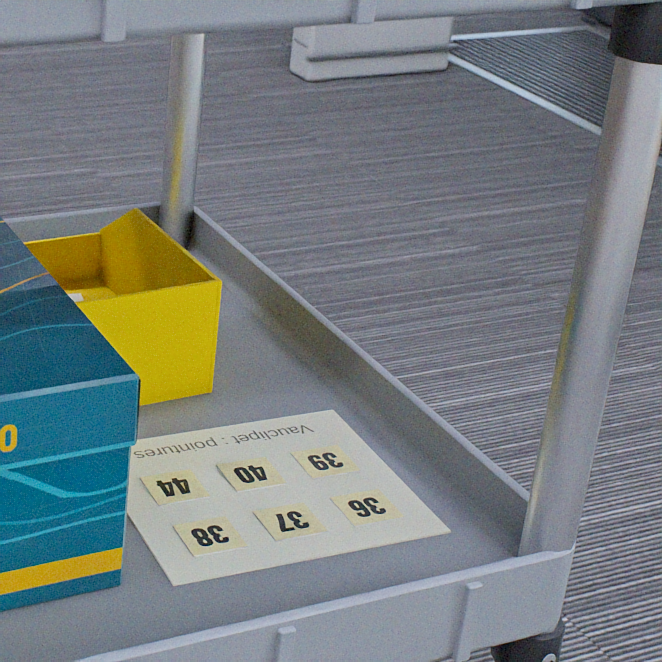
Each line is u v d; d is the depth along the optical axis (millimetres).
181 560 724
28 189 2602
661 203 2679
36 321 698
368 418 861
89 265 1007
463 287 2306
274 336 953
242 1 512
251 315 979
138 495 775
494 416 1939
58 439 649
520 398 1987
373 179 2725
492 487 762
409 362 2068
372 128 2993
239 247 1008
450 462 795
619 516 1736
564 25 3822
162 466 802
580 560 1651
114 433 660
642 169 619
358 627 660
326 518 763
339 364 895
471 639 688
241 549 735
